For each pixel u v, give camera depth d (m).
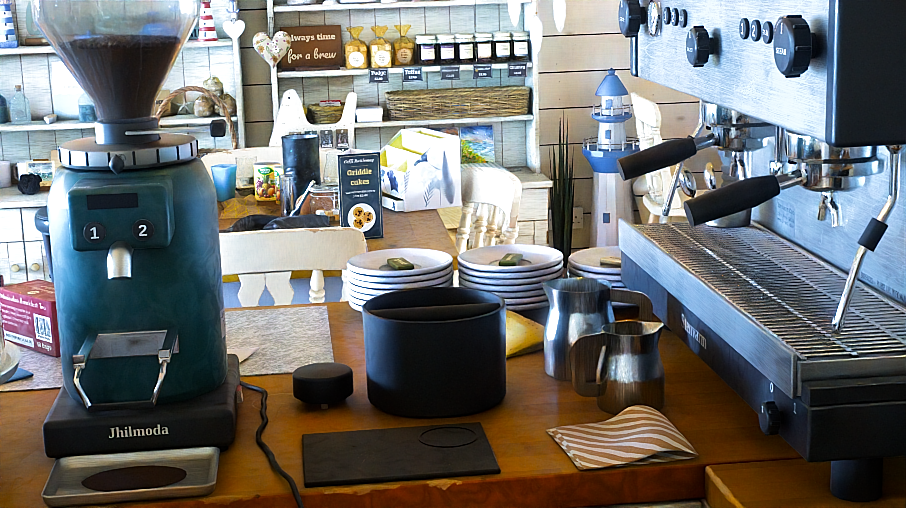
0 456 1.552
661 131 6.027
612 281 2.033
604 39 5.916
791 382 1.310
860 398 1.295
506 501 1.448
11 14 5.496
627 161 1.744
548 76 5.921
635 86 5.974
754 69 1.448
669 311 1.754
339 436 1.561
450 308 1.690
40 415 1.686
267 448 1.532
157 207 1.444
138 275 1.510
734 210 1.457
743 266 1.694
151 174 1.507
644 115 5.357
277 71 5.633
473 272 2.041
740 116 1.713
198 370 1.564
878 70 1.227
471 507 1.445
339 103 5.743
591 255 2.149
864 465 1.344
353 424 1.617
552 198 5.815
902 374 1.324
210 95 5.512
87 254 1.509
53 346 1.914
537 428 1.585
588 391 1.624
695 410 1.628
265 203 3.969
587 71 5.942
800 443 1.317
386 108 5.851
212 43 5.519
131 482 1.444
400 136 3.995
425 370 1.611
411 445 1.526
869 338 1.373
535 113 5.719
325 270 3.197
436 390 1.616
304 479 1.440
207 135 5.789
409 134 3.946
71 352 1.554
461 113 5.673
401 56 5.703
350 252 3.103
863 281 1.606
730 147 1.737
